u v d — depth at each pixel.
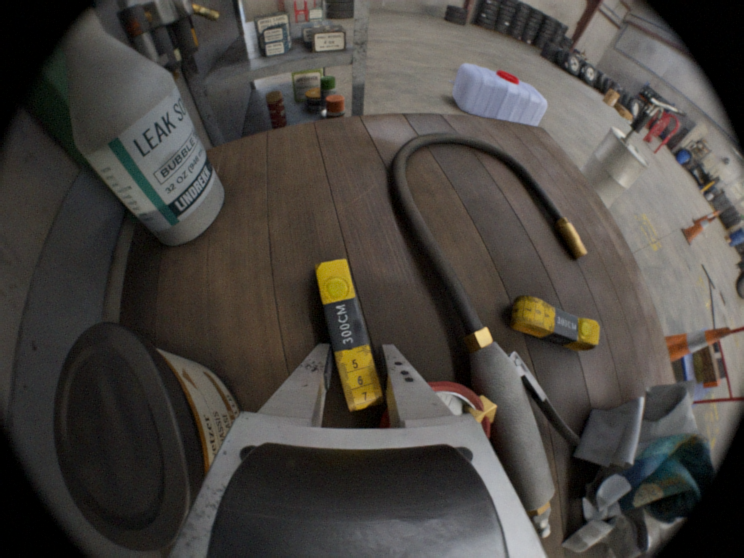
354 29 0.378
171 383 0.075
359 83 0.534
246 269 0.183
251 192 0.214
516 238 0.211
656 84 5.137
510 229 0.214
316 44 0.437
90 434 0.052
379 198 0.217
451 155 0.251
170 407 0.066
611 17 4.657
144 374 0.068
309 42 0.520
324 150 0.241
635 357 0.166
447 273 0.170
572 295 0.191
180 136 0.121
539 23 6.160
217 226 0.198
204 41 0.381
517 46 5.801
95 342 0.069
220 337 0.161
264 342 0.162
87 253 0.139
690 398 0.087
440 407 0.092
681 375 0.961
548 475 0.103
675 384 0.104
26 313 0.062
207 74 0.436
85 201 0.132
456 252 0.199
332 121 0.267
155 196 0.130
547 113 2.351
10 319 0.052
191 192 0.156
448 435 0.056
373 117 0.275
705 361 0.720
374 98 1.894
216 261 0.184
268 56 0.463
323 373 0.123
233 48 0.566
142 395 0.067
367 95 1.917
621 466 0.085
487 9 6.045
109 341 0.071
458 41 3.846
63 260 0.105
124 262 0.218
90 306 0.137
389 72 2.247
